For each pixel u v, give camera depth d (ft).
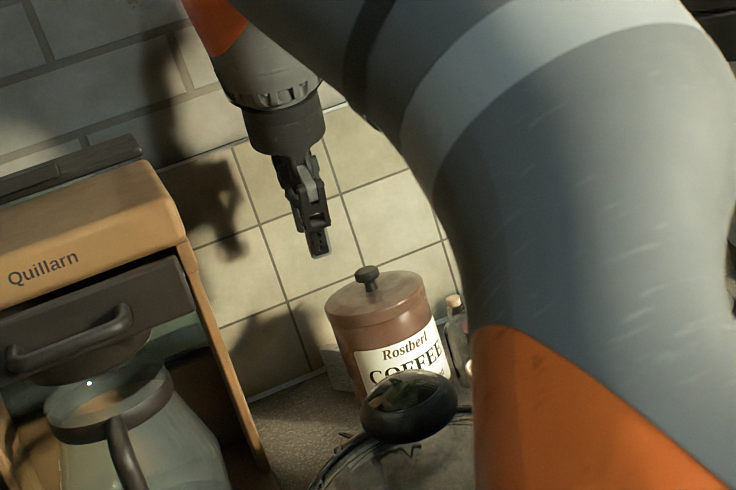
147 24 3.700
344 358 3.599
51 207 2.886
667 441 1.038
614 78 1.277
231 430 3.457
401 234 4.119
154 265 2.592
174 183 3.821
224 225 3.908
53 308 2.540
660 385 1.070
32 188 3.101
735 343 1.107
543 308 1.176
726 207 1.266
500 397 1.187
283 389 4.113
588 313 1.139
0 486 3.888
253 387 4.085
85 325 2.571
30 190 3.101
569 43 1.310
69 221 2.662
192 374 3.376
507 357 1.194
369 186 4.037
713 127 1.286
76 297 2.551
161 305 2.614
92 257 2.585
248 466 3.311
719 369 1.075
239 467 3.322
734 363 1.082
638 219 1.183
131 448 2.670
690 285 1.144
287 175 3.375
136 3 3.675
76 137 3.717
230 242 3.929
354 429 3.646
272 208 3.947
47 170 3.057
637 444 1.046
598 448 1.064
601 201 1.201
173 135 3.811
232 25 2.988
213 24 3.002
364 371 3.535
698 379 1.068
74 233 2.566
